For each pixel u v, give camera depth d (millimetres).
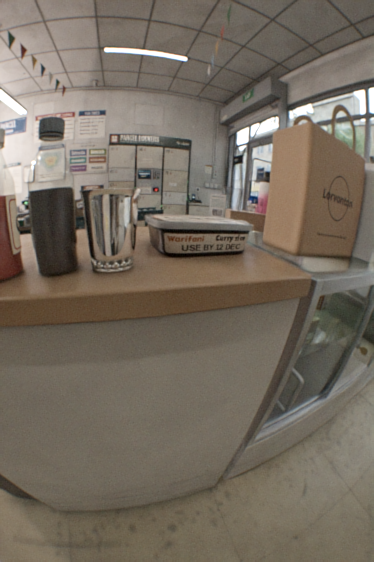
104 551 325
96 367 213
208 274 225
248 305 244
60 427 236
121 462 319
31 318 157
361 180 342
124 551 340
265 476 620
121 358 218
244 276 226
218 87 2649
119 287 181
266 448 521
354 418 792
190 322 226
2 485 330
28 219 1395
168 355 236
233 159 3694
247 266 262
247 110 2622
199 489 566
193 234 268
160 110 3046
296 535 359
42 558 227
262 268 259
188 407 291
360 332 443
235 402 329
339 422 797
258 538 383
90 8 871
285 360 331
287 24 983
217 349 257
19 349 175
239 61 1845
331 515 384
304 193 312
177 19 1178
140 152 2853
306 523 391
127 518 458
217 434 367
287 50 1385
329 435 742
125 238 203
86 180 3177
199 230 267
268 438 473
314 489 514
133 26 1252
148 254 286
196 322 229
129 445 297
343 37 830
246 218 604
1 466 244
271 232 418
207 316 230
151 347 224
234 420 361
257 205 720
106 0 816
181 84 2651
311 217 331
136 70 2190
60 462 275
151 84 2649
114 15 1040
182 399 278
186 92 2935
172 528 441
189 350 242
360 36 696
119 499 432
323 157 290
